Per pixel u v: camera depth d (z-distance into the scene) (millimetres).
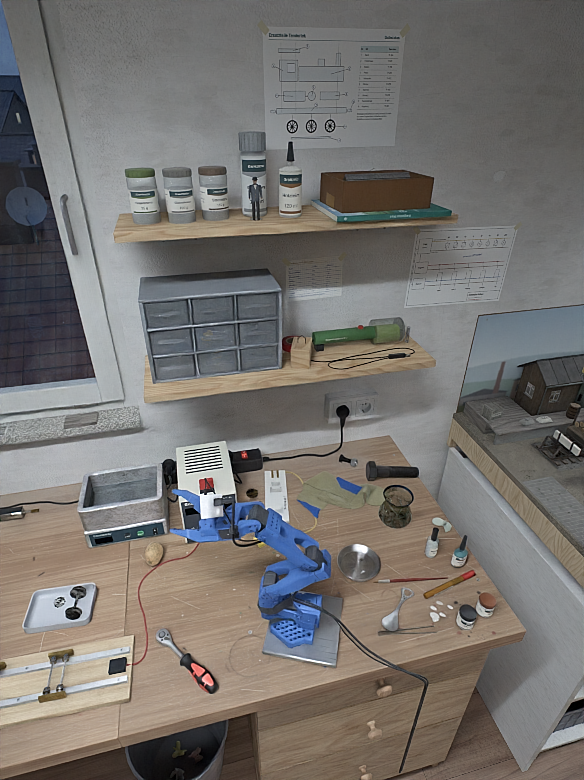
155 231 859
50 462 1268
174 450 1345
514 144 1120
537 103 1083
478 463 1425
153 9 838
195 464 1160
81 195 1000
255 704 843
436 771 1402
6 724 798
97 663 883
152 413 1265
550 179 1188
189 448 1214
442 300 1297
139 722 810
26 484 1286
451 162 1106
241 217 959
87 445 1268
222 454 1194
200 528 805
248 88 934
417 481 1325
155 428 1292
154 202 891
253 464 1347
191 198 894
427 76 999
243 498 1268
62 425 1213
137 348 1160
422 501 1258
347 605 998
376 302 1252
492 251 1254
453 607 994
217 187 898
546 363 1397
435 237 1194
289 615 916
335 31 918
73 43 836
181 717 816
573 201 1236
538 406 1427
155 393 1017
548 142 1137
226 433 1358
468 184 1144
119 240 853
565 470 1290
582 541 1080
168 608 992
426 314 1310
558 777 1390
